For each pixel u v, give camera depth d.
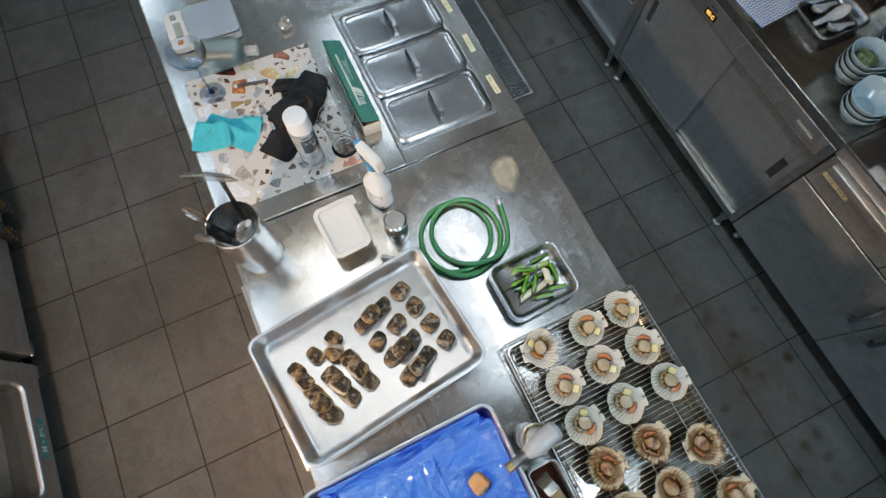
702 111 2.119
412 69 1.592
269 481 1.913
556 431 1.004
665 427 1.211
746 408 2.075
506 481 1.172
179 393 2.003
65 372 2.012
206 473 1.913
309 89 1.520
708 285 2.244
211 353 2.058
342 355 1.201
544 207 1.453
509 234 1.405
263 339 1.196
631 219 2.335
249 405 1.999
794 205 1.874
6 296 1.884
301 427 1.164
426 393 1.155
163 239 2.209
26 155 2.313
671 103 2.241
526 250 1.351
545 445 0.996
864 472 2.014
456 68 1.593
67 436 1.937
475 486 1.153
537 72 2.586
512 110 1.557
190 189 2.292
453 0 1.690
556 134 2.469
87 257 2.169
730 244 2.314
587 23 2.704
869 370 1.872
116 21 2.578
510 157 1.503
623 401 1.226
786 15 1.752
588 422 1.204
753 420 2.061
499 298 1.327
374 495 1.155
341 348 1.198
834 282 1.852
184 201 2.272
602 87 2.572
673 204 2.369
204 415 1.980
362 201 1.436
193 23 1.572
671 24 2.055
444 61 1.607
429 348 1.223
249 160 1.460
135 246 2.194
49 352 2.035
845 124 1.614
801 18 1.740
